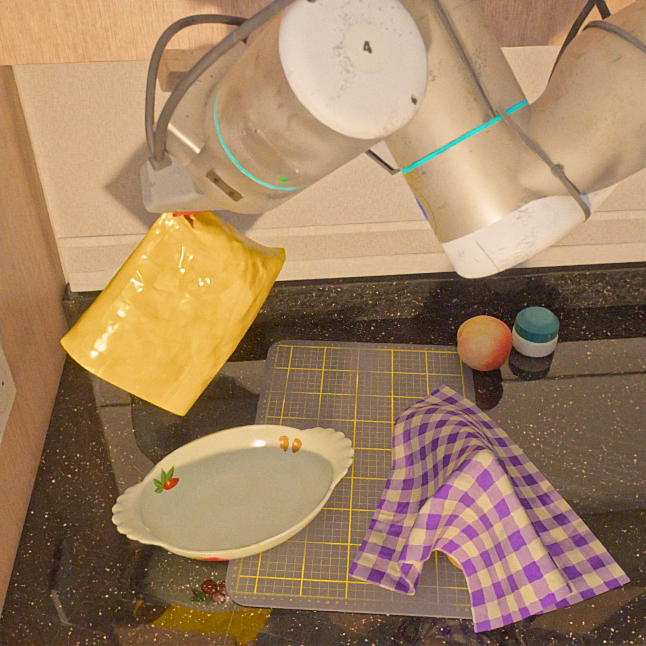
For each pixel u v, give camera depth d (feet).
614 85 1.699
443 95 1.716
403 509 3.166
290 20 1.477
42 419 3.503
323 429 3.263
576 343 4.002
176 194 2.166
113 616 2.845
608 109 1.704
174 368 2.844
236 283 2.756
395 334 4.064
